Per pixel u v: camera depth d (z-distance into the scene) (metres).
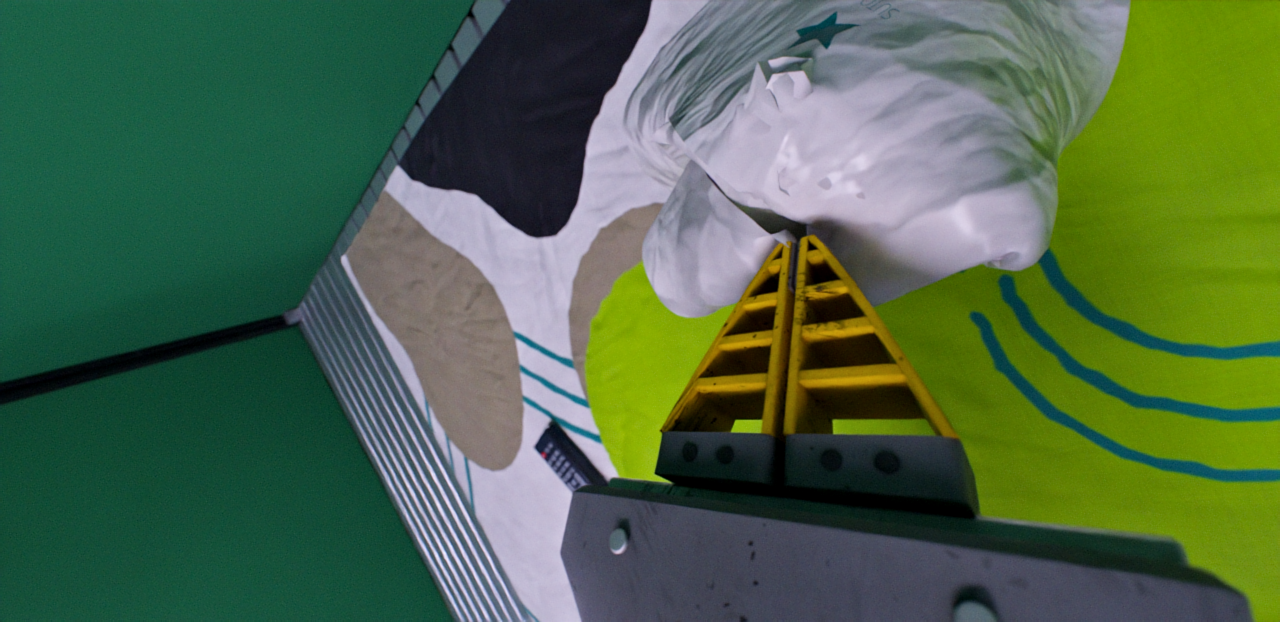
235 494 0.879
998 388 0.304
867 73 0.129
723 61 0.190
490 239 0.559
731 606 0.083
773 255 0.143
